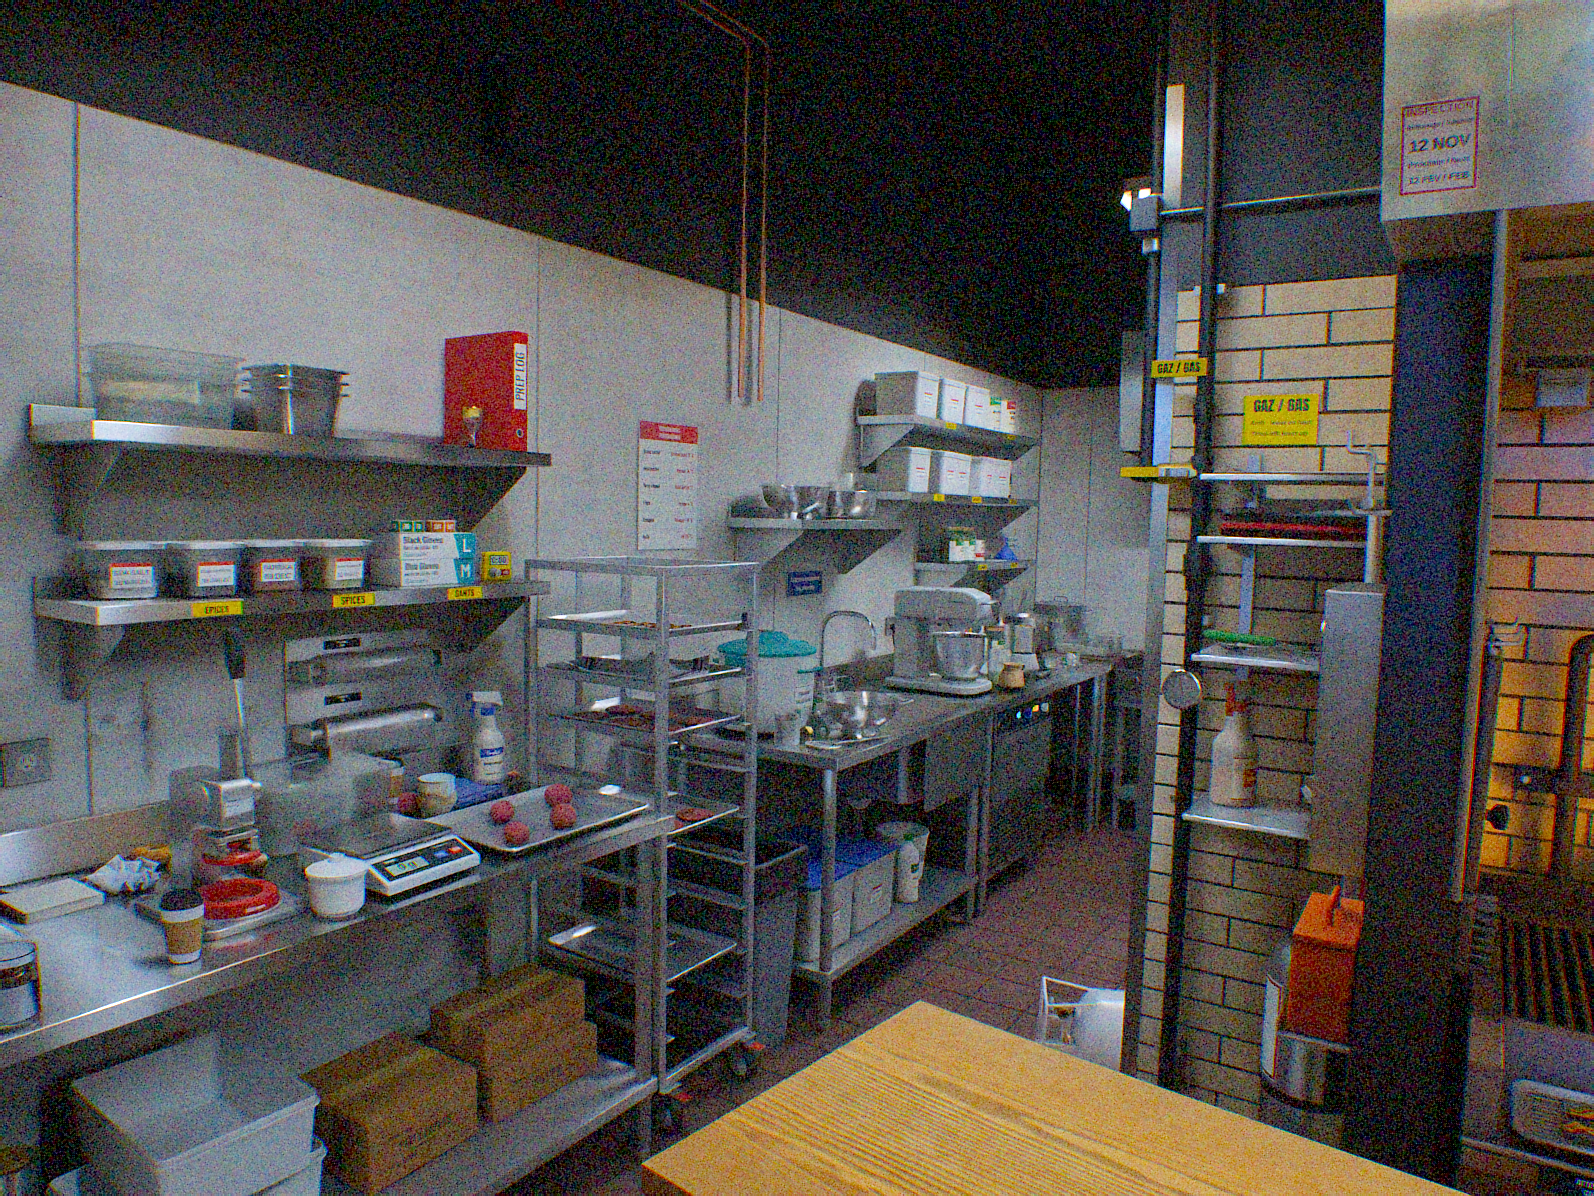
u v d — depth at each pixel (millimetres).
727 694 3536
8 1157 1893
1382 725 1270
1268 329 2104
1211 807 2040
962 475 4965
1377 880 1281
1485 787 1278
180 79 2154
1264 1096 1961
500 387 2632
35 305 1964
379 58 2541
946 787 3902
